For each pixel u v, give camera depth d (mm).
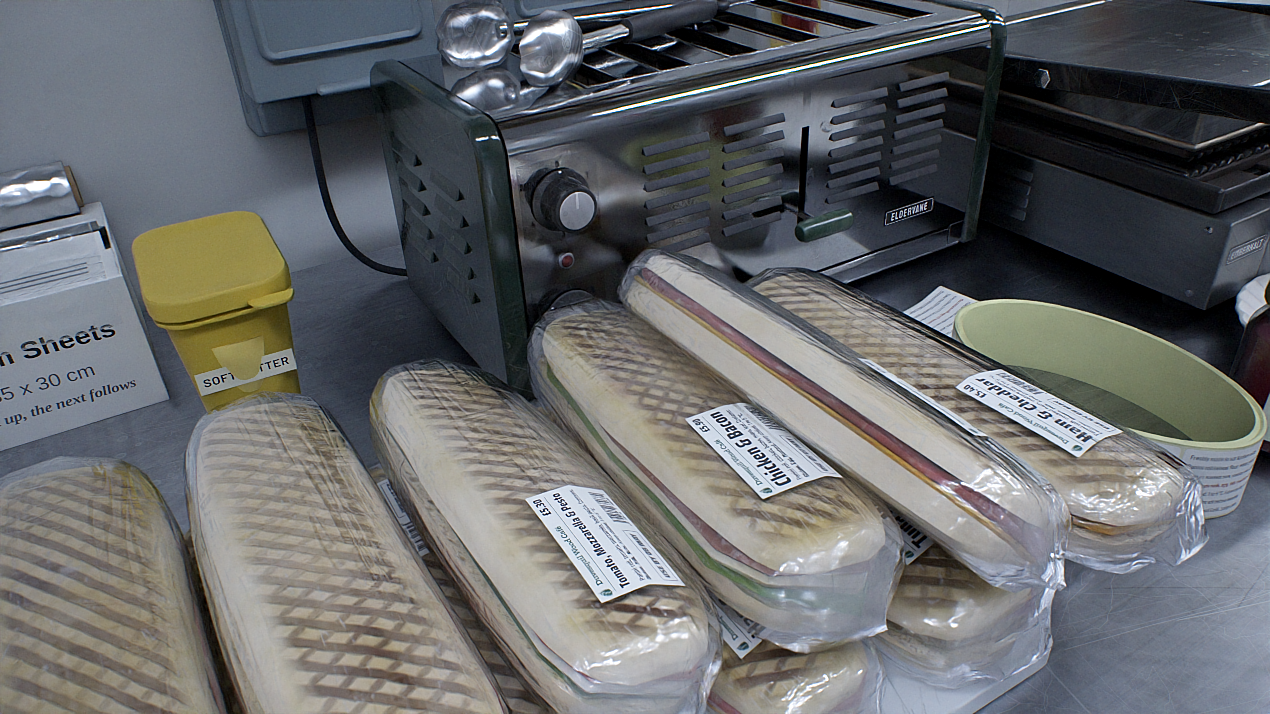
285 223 871
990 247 853
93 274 648
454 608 429
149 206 804
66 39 720
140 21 740
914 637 436
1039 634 459
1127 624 479
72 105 742
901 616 426
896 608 427
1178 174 700
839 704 399
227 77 791
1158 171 710
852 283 807
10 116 723
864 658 402
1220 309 741
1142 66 744
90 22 724
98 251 681
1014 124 811
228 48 754
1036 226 816
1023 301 662
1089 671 456
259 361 630
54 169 722
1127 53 777
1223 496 533
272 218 863
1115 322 632
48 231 695
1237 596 492
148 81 762
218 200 831
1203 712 434
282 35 714
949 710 425
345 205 893
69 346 647
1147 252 733
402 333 769
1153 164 730
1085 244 779
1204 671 453
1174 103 672
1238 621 478
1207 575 505
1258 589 495
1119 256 755
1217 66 735
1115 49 788
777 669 397
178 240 666
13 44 704
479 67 659
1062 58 772
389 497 494
